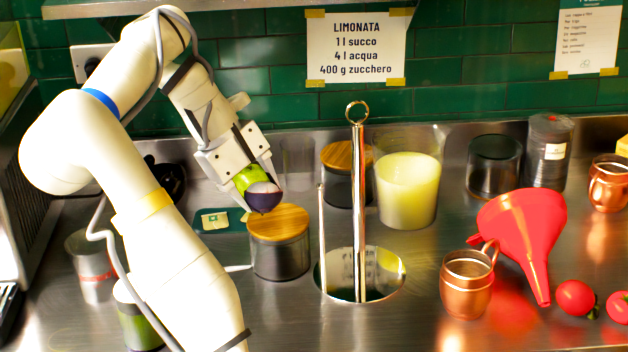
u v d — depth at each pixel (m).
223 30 1.578
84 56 1.576
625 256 1.429
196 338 0.862
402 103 1.679
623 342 1.242
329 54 1.611
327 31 1.585
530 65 1.647
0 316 1.337
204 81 1.178
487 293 1.264
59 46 1.580
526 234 1.341
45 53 1.584
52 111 0.862
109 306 1.364
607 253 1.439
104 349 1.273
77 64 1.584
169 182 1.668
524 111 1.702
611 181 1.498
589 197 1.484
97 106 0.892
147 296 0.873
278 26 1.579
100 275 1.335
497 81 1.663
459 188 1.646
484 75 1.654
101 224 1.581
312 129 1.679
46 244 1.486
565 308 1.268
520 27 1.602
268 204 1.251
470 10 1.579
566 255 1.439
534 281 1.325
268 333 1.293
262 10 1.560
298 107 1.673
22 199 1.372
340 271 1.417
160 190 0.893
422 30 1.596
